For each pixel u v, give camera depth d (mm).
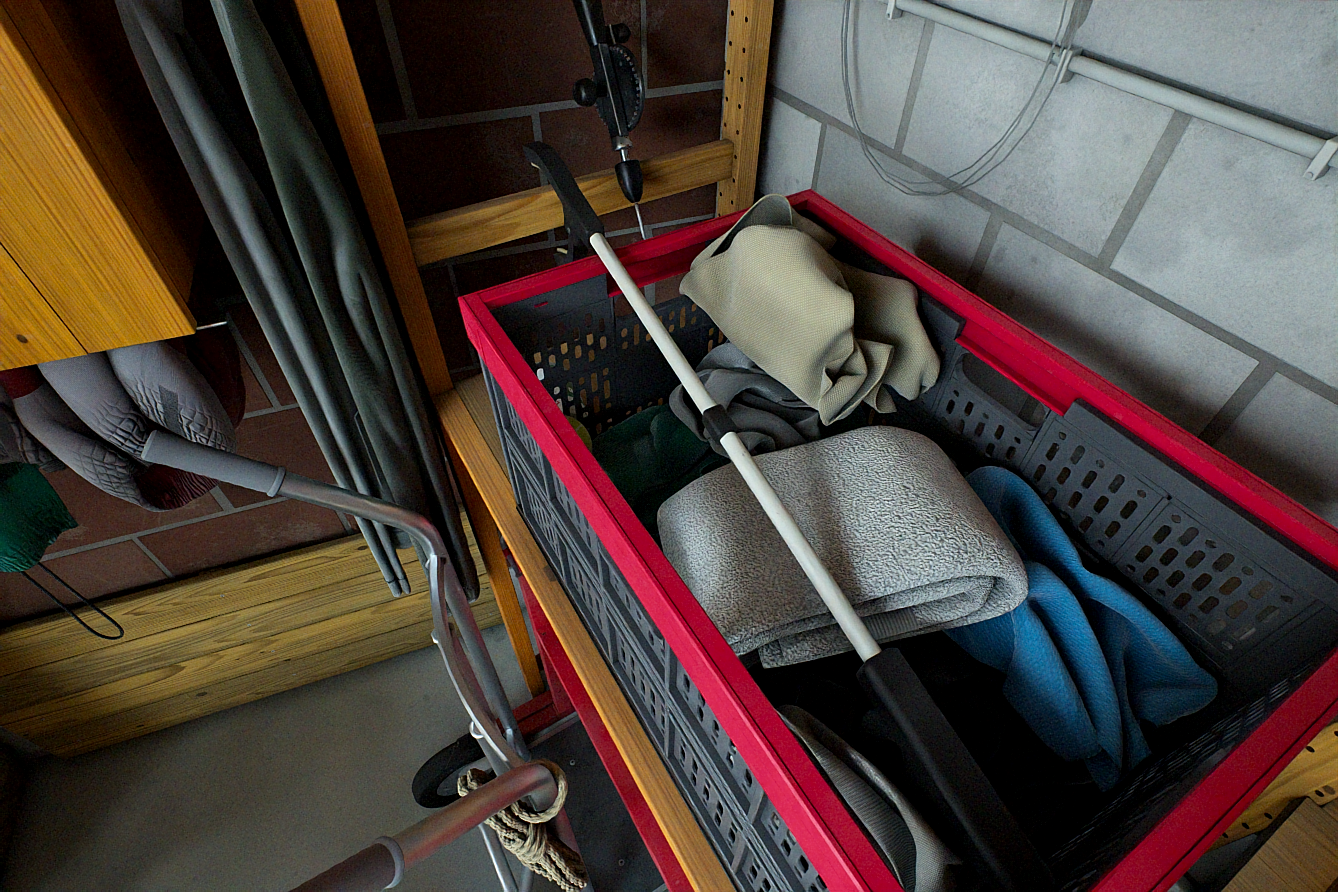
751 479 452
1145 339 600
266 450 1130
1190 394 585
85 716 1386
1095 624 507
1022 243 666
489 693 1202
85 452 727
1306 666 407
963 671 547
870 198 814
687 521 517
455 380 1165
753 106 859
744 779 398
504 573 1207
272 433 1111
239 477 718
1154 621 477
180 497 857
